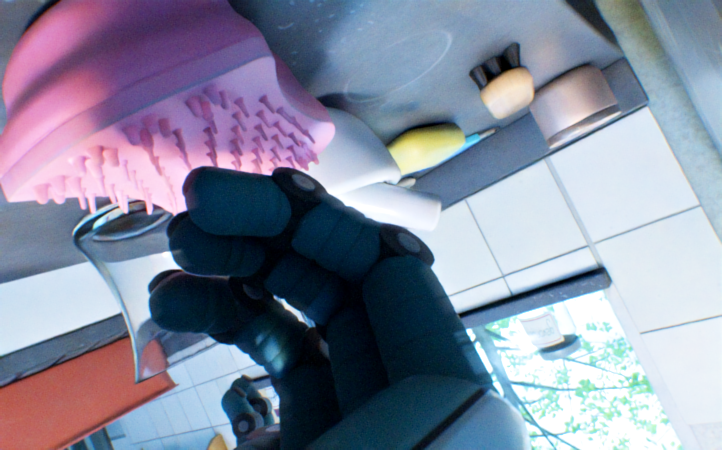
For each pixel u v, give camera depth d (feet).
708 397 1.776
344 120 0.706
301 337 0.315
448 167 2.173
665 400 2.372
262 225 0.250
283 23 0.486
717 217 1.646
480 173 2.085
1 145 0.298
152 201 0.472
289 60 0.568
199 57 0.279
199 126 0.335
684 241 1.705
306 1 0.468
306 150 0.498
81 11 0.296
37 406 2.609
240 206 0.233
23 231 0.687
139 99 0.269
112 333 2.860
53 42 0.297
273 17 0.468
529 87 0.980
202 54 0.280
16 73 0.313
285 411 0.285
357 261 0.264
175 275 0.281
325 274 0.300
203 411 4.283
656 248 1.765
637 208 1.772
